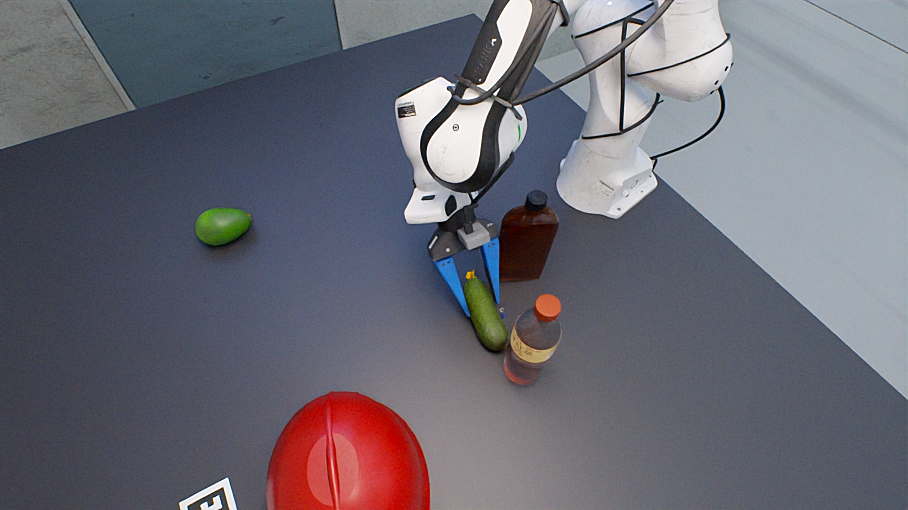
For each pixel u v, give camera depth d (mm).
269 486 562
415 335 794
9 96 1494
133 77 1652
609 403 734
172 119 1101
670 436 706
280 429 700
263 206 952
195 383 738
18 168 1000
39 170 997
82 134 1065
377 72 1225
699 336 804
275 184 987
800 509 651
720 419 722
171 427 698
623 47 421
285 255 883
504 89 484
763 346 795
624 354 782
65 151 1032
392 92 1177
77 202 948
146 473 661
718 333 808
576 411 725
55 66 1502
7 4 1330
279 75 1209
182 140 1060
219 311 812
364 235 914
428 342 787
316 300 829
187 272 856
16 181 978
